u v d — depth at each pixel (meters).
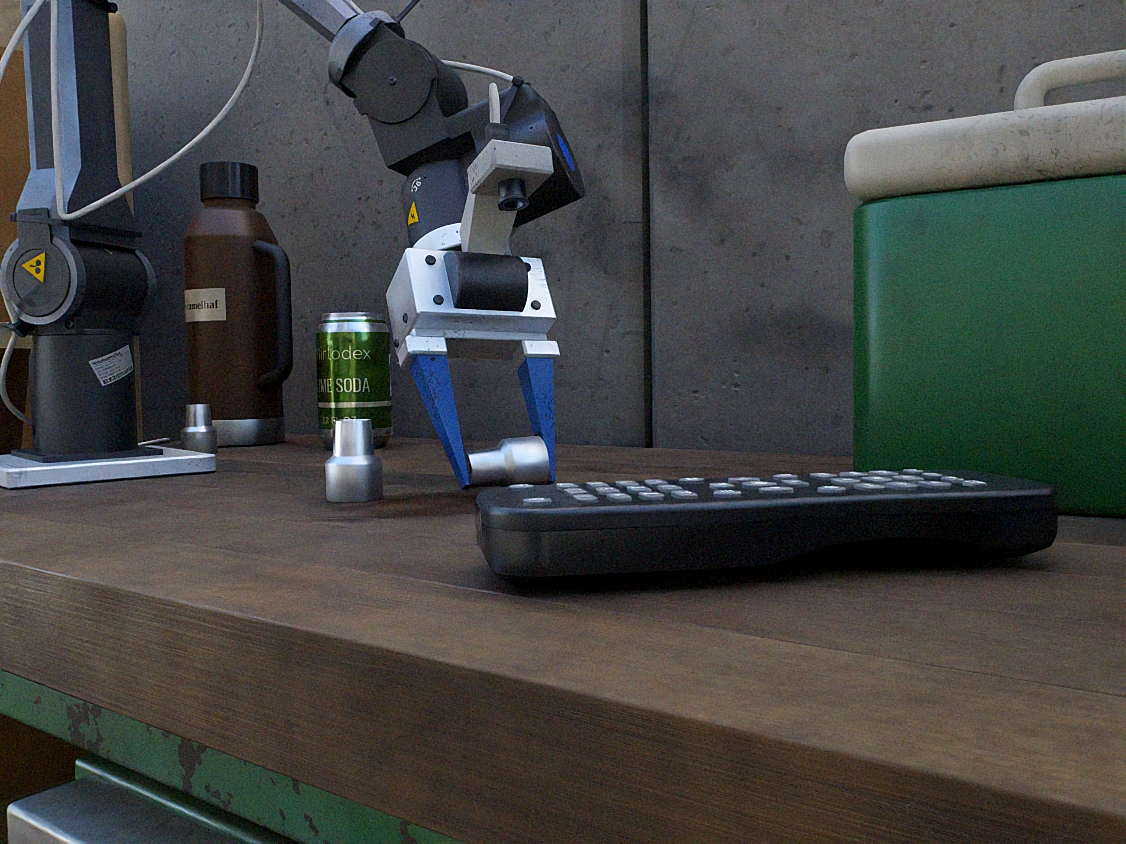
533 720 0.221
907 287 0.464
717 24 0.803
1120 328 0.420
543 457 0.533
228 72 1.196
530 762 0.222
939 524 0.317
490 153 0.507
